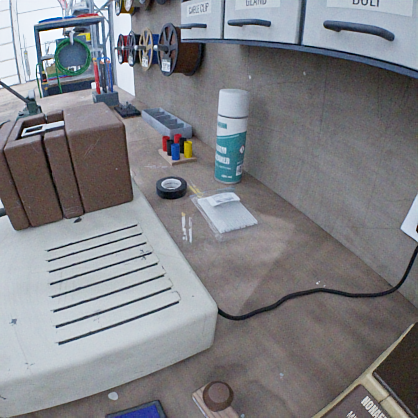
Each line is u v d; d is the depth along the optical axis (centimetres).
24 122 33.8
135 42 88.9
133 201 36.8
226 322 32.2
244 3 28.5
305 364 27.1
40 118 34.8
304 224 48.8
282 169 53.6
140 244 29.7
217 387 20.3
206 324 24.1
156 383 25.6
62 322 20.9
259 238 45.4
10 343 18.6
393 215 33.6
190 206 52.8
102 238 30.1
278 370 26.8
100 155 30.6
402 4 13.1
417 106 25.8
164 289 24.7
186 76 79.1
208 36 38.0
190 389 25.2
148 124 96.6
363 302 33.9
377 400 17.1
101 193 33.5
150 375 26.3
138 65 118.8
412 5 12.4
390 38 15.1
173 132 79.9
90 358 19.1
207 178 62.3
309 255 42.0
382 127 31.5
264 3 25.7
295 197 52.4
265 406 23.5
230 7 31.1
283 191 55.2
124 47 93.3
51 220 31.9
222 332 31.0
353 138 36.6
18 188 27.5
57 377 18.3
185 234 45.9
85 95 152.9
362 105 33.3
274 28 26.1
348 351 28.0
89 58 190.3
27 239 29.7
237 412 23.1
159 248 29.4
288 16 23.7
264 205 53.7
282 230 47.2
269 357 28.2
